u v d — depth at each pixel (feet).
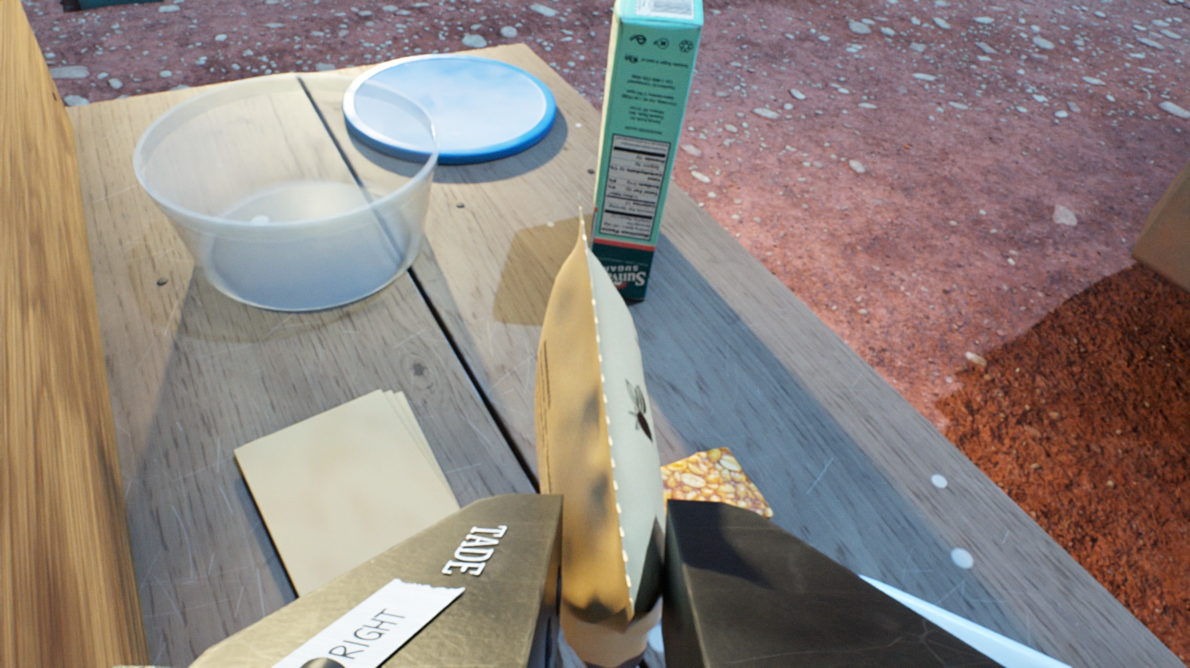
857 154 7.067
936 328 5.325
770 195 6.393
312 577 0.999
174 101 1.885
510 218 1.657
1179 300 5.877
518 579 0.315
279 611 0.281
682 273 1.575
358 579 0.311
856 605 0.301
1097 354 5.301
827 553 1.123
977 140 7.547
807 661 0.255
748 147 6.953
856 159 7.001
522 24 8.551
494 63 2.142
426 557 0.337
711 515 0.406
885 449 1.281
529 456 1.200
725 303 1.519
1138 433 4.768
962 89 8.416
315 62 7.391
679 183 6.400
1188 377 5.219
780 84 8.037
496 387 1.299
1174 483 4.495
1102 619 1.083
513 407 1.270
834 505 1.187
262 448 1.139
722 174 6.568
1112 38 10.225
